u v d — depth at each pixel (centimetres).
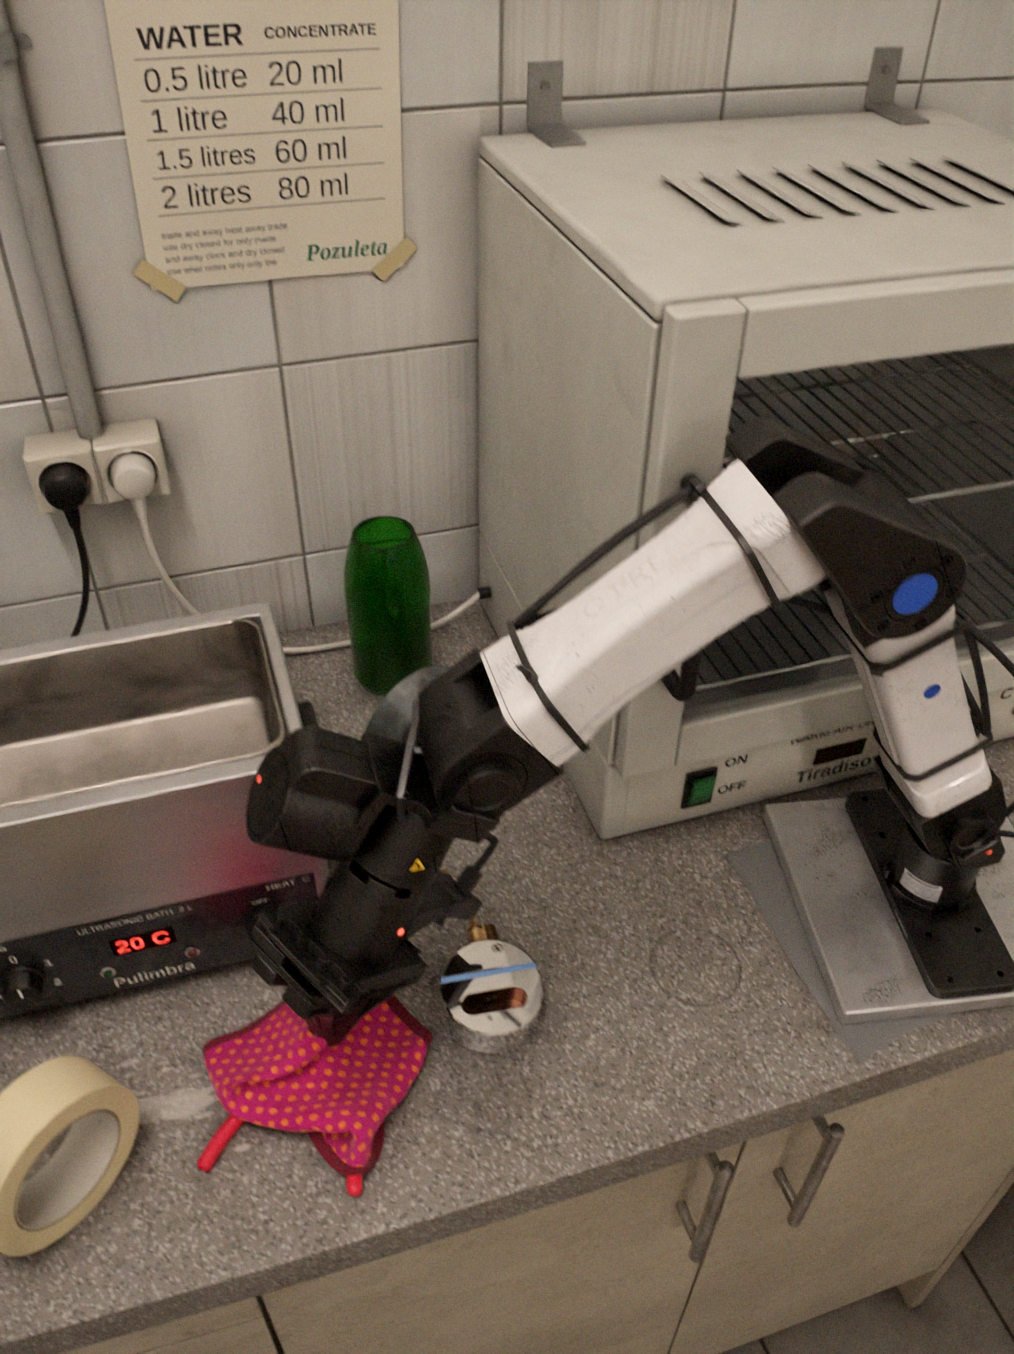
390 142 85.3
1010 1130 108.0
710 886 88.5
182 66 77.4
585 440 76.5
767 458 57.3
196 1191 69.2
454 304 95.9
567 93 87.3
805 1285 120.9
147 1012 79.1
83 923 73.1
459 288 95.1
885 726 69.8
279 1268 66.4
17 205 80.0
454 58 83.0
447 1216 68.8
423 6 80.0
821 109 94.6
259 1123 71.5
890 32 92.0
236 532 103.7
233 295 89.4
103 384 90.7
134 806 67.9
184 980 81.2
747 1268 109.6
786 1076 75.9
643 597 56.9
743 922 85.8
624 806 89.6
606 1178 72.7
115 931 74.5
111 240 83.7
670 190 76.1
